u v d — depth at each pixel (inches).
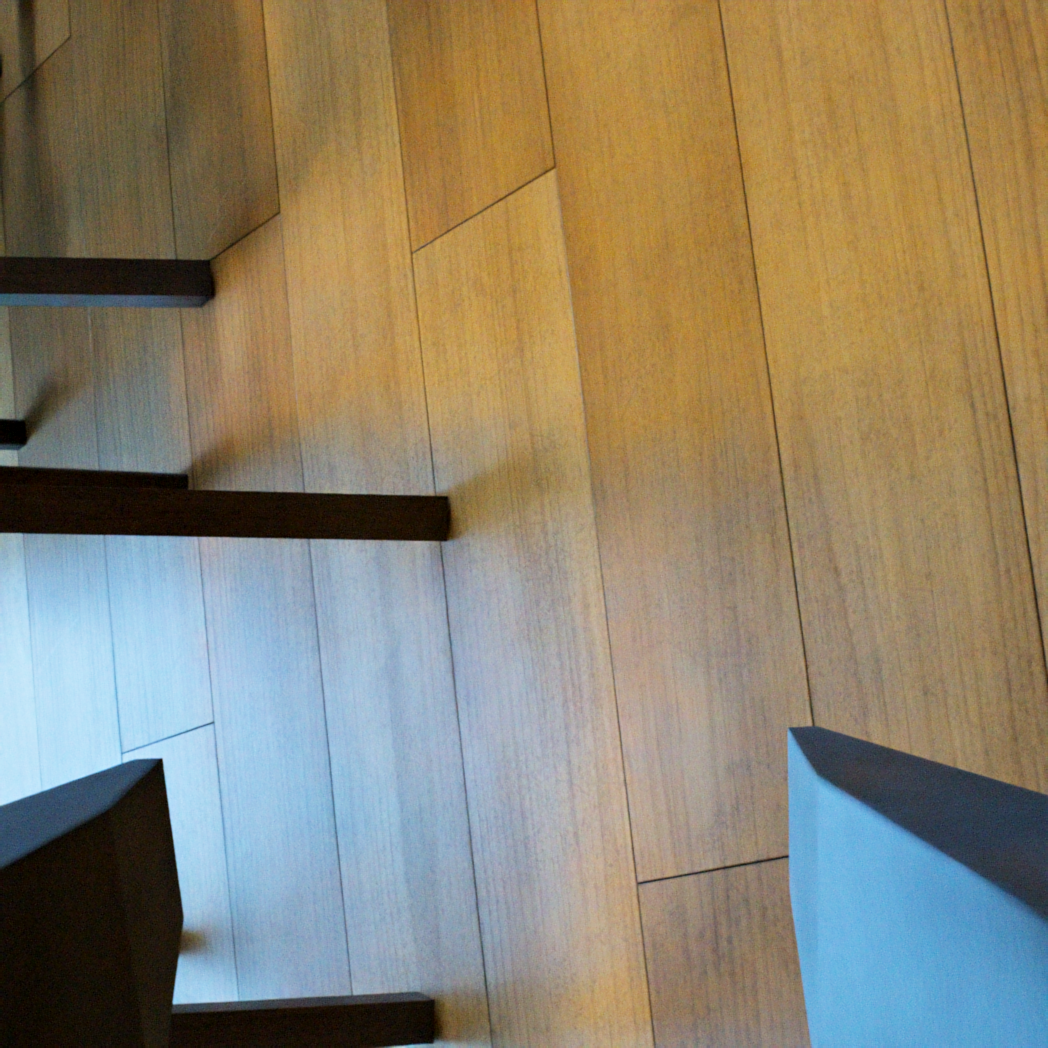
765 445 59.61
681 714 62.16
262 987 80.51
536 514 67.73
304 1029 69.76
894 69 55.97
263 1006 69.63
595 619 65.33
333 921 76.65
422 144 73.11
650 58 63.76
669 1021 62.28
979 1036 3.76
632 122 64.37
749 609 60.00
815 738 5.10
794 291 58.81
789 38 59.09
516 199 68.85
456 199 71.47
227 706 82.87
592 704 65.36
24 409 98.16
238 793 82.11
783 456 59.04
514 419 68.72
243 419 82.28
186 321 86.04
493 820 69.21
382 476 74.64
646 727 63.37
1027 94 52.43
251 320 81.96
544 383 67.53
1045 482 51.84
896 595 55.63
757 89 60.08
